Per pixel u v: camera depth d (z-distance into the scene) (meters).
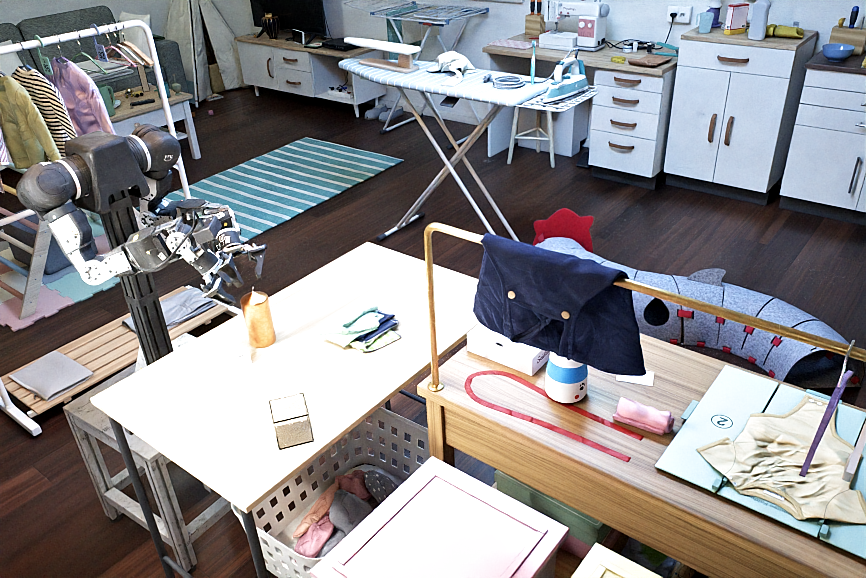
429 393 1.625
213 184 4.758
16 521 2.346
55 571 2.170
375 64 3.612
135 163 1.784
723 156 4.084
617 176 4.497
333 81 6.122
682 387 1.594
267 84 6.313
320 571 1.348
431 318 1.530
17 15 5.721
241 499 1.423
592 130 4.392
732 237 3.809
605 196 4.332
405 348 1.837
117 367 2.923
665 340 3.011
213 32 6.478
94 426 2.010
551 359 1.535
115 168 1.743
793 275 3.450
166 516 2.004
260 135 5.607
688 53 3.957
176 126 5.902
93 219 4.316
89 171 1.705
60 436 2.693
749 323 1.076
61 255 3.790
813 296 3.284
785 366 2.709
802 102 3.723
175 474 2.496
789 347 2.711
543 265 1.246
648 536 1.419
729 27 3.856
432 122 5.692
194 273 3.735
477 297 1.440
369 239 3.980
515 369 1.676
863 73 3.488
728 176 4.117
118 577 2.141
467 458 2.499
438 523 1.432
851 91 3.573
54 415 2.799
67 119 2.440
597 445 1.450
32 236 3.652
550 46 4.459
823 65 3.580
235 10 6.765
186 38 6.316
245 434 1.585
